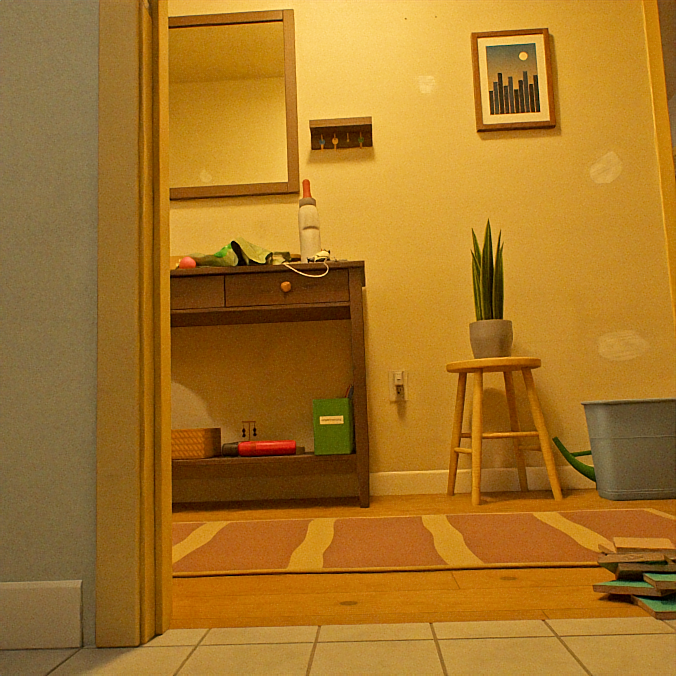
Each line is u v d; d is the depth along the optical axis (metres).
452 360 2.514
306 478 2.479
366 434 2.157
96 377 0.918
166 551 0.941
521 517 1.770
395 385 2.491
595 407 2.120
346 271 2.228
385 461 2.481
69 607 0.875
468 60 2.652
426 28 2.676
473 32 2.635
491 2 2.676
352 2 2.704
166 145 1.066
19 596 0.880
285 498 2.473
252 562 1.327
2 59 0.981
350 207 2.602
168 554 0.949
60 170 0.957
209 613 1.005
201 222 2.622
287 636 0.882
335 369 2.530
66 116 0.966
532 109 2.594
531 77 2.609
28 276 0.940
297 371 2.535
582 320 2.509
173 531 1.773
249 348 2.554
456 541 1.482
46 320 0.931
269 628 0.920
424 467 2.471
